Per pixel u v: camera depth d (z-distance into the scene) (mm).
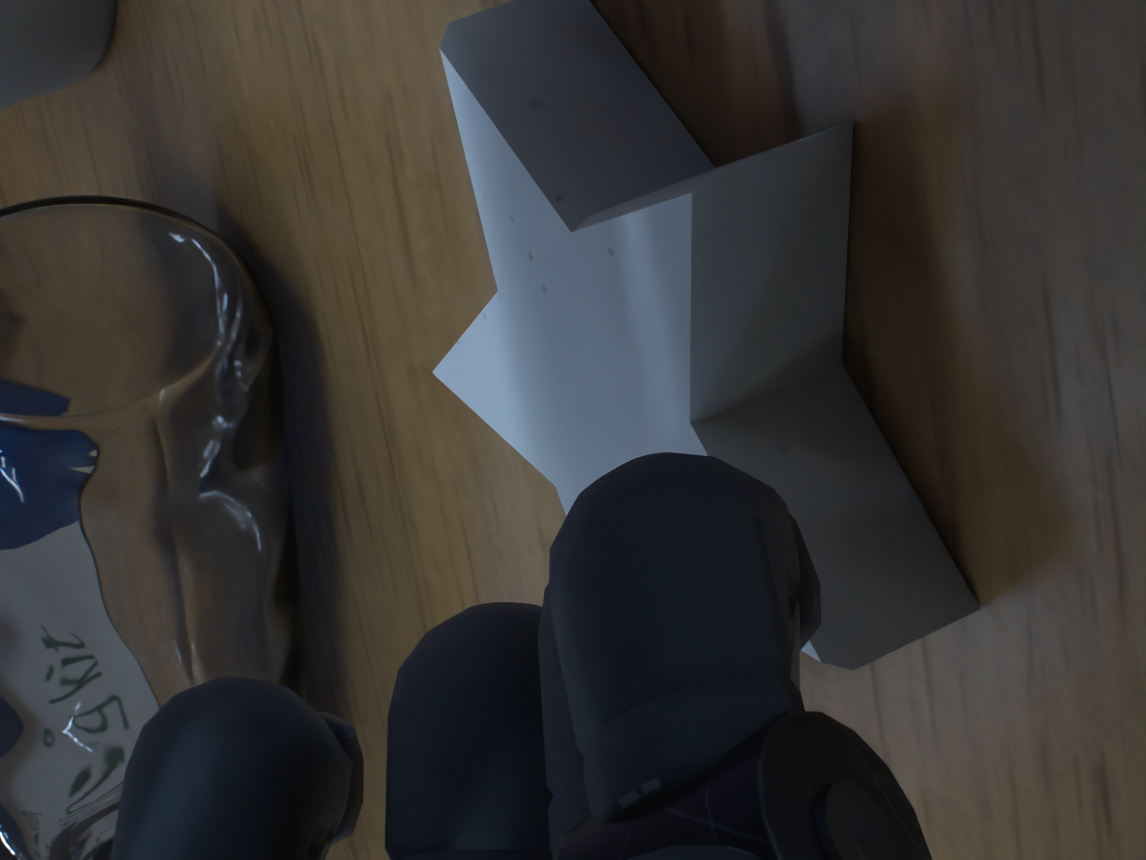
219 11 282
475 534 273
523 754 171
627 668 135
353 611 310
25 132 351
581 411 213
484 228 216
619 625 136
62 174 344
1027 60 172
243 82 283
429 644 176
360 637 311
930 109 183
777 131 200
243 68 281
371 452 289
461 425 266
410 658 177
